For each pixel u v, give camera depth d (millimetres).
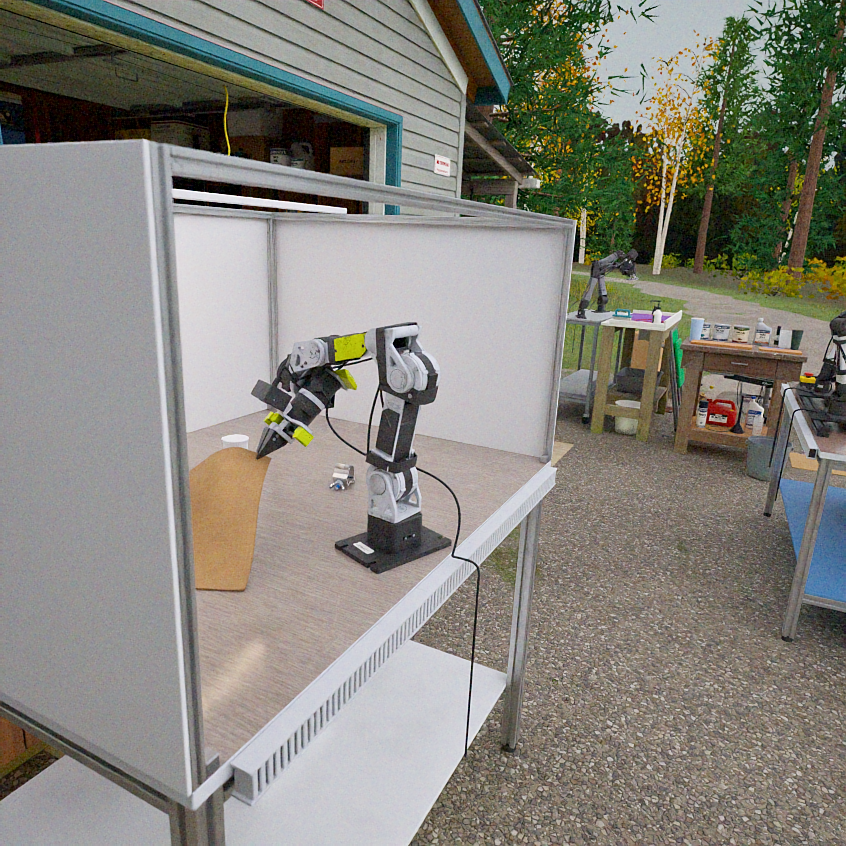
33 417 623
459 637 2486
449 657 1986
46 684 725
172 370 546
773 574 3087
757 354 4461
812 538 2426
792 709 2173
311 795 1475
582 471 4391
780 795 1824
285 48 3036
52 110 6268
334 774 1536
